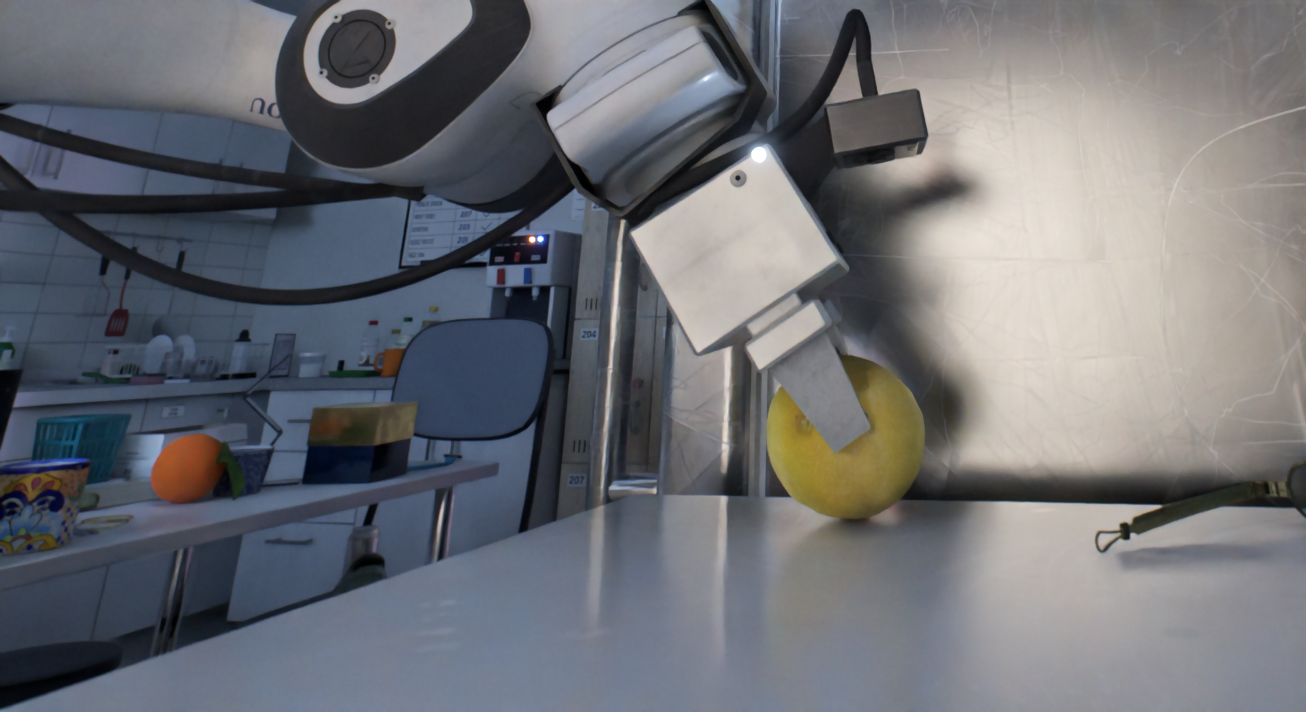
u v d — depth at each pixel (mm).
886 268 493
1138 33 503
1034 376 458
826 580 269
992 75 515
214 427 1968
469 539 2970
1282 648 205
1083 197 481
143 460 1740
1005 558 292
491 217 3936
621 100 324
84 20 430
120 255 391
